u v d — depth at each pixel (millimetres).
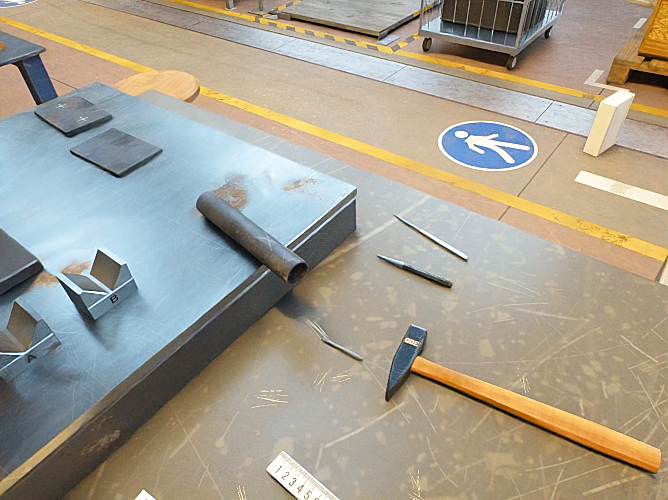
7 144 850
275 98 2934
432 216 784
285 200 692
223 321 577
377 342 605
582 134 2467
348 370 577
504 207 2059
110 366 495
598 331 603
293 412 540
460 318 628
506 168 2271
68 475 474
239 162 773
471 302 647
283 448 510
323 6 4051
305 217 662
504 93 2846
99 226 667
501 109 2702
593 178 2182
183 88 1674
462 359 582
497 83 2951
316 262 702
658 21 2653
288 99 2916
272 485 483
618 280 664
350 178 874
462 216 781
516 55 3046
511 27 3074
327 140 2538
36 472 440
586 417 521
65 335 528
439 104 2781
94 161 783
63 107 933
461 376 543
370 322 629
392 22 3679
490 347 592
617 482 471
